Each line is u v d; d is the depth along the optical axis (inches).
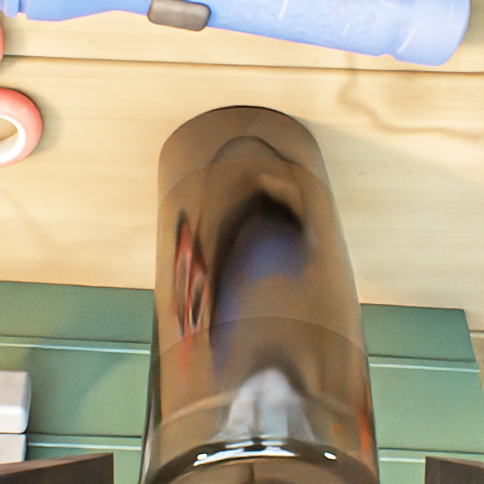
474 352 19.09
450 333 17.65
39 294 16.93
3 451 14.39
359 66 14.00
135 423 15.53
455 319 17.89
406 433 16.13
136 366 16.24
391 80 14.21
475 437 16.27
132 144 14.90
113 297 17.11
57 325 16.56
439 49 12.39
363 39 12.19
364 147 15.11
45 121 14.52
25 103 13.90
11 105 13.77
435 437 16.16
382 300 17.83
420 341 17.44
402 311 17.83
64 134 14.71
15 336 16.25
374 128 14.84
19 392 14.42
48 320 16.60
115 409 15.65
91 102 14.29
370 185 15.71
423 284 17.55
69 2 11.18
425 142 15.09
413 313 17.84
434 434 16.20
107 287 17.24
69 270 16.93
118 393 15.85
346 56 13.86
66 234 16.28
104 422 15.47
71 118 14.49
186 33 13.48
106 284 17.23
